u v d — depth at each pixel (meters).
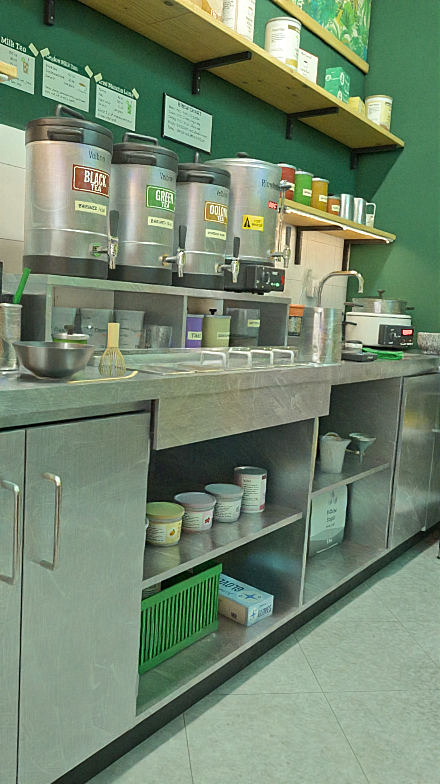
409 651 2.048
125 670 1.358
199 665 1.659
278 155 2.797
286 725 1.644
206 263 1.963
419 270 3.238
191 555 1.582
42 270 1.557
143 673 1.608
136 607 1.361
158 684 1.565
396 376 2.427
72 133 1.487
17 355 1.166
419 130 3.195
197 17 1.926
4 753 1.126
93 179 1.559
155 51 2.139
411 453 2.613
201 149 2.374
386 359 2.324
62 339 1.327
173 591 1.660
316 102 2.634
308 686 1.822
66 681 1.224
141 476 1.322
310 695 1.780
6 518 1.068
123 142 1.780
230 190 2.135
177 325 1.911
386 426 2.518
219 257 1.995
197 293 1.927
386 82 3.280
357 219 3.059
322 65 2.996
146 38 2.100
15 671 1.123
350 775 1.479
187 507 1.741
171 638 1.680
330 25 3.009
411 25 3.186
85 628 1.247
